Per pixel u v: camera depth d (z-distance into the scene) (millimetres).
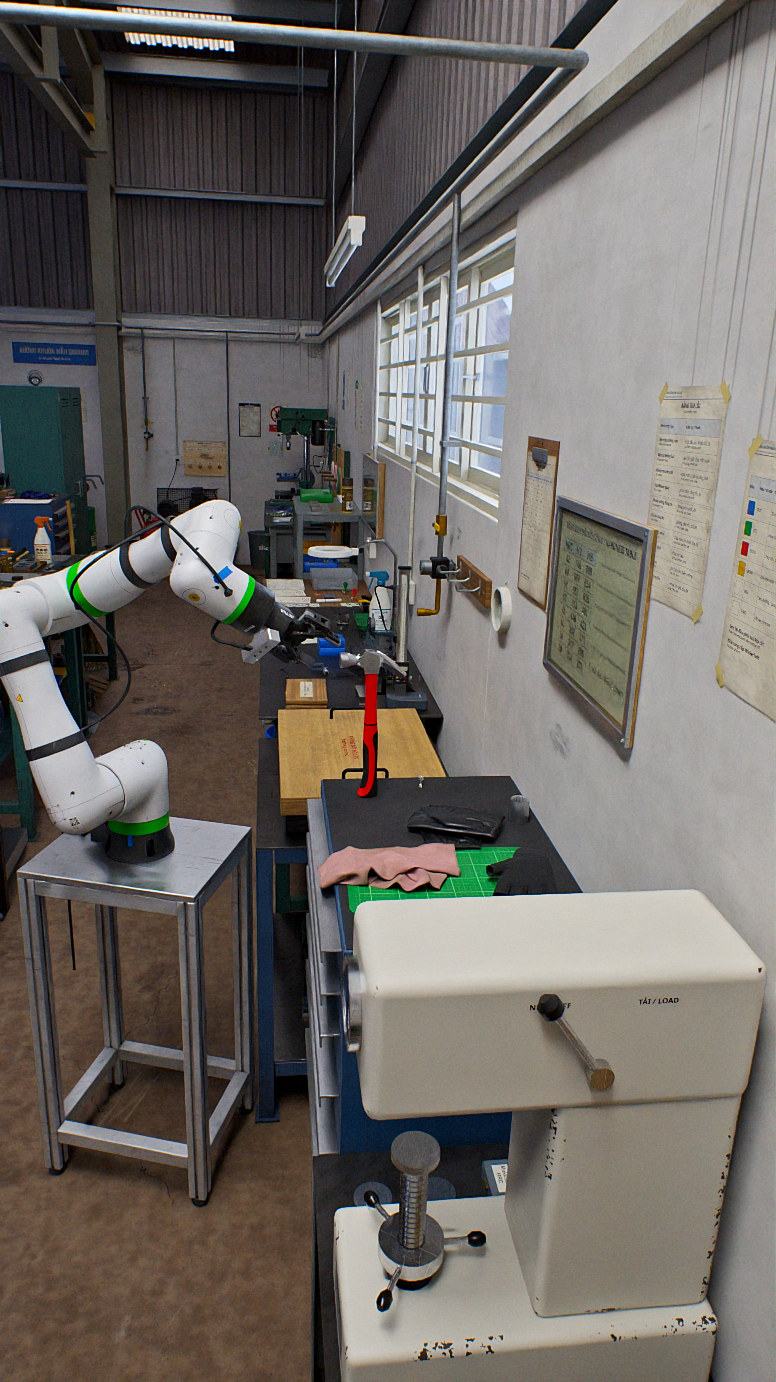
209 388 9652
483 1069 1007
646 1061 1032
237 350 9575
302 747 2580
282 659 1923
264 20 8112
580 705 1714
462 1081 1009
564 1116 1049
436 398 3240
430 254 3175
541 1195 1102
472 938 1047
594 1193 1087
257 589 1788
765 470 1068
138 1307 1970
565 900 1133
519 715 2133
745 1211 1127
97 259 8845
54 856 2109
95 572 1931
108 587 1931
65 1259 2073
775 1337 1062
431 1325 1129
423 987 971
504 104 2291
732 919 1154
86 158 8584
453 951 1022
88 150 7982
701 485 1226
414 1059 992
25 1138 2399
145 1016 2877
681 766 1294
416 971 984
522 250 2081
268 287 9560
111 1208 2204
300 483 8815
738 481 1132
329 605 4880
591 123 1601
